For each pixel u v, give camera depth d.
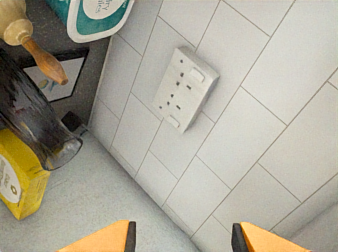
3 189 0.770
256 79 0.588
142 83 0.776
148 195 0.929
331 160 0.556
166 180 0.854
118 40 0.773
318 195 0.595
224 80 0.630
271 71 0.564
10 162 0.711
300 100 0.551
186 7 0.624
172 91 0.687
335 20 0.475
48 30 0.637
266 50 0.556
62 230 0.804
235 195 0.722
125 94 0.830
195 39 0.637
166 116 0.726
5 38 0.511
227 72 0.620
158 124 0.794
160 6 0.661
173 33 0.665
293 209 0.640
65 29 0.665
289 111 0.571
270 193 0.661
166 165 0.832
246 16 0.556
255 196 0.688
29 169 0.700
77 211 0.843
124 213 0.876
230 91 0.631
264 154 0.636
